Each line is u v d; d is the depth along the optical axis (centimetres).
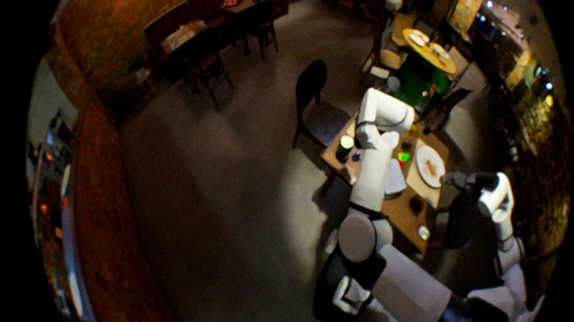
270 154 171.8
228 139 178.7
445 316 11.0
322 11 358.1
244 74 229.9
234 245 131.3
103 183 98.6
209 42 148.9
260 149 174.1
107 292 41.5
